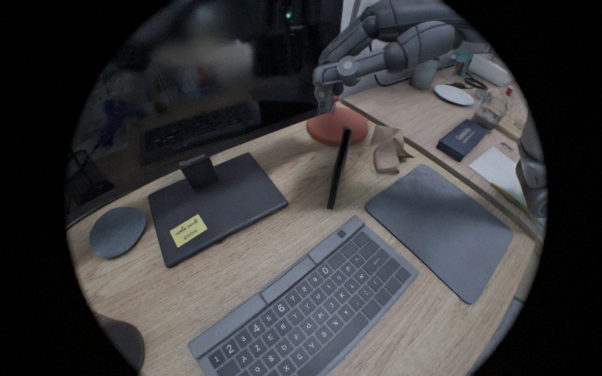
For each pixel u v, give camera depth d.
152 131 0.223
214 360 0.213
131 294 0.265
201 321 0.251
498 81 0.727
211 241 0.306
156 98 0.203
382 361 0.228
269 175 0.406
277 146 0.459
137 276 0.281
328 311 0.251
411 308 0.264
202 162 0.332
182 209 0.338
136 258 0.298
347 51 0.185
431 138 0.490
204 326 0.248
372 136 0.450
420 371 0.218
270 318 0.243
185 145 0.259
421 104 0.593
